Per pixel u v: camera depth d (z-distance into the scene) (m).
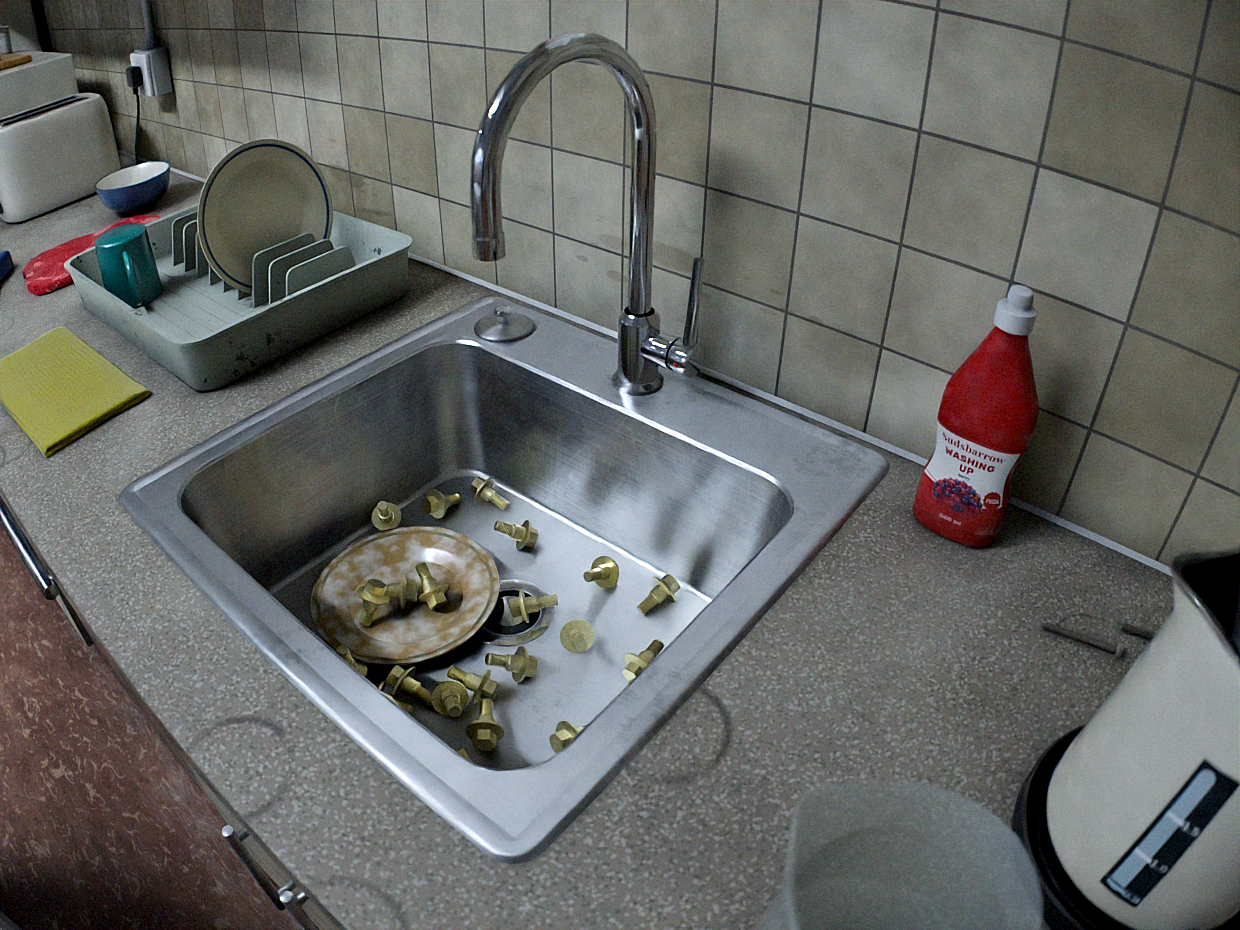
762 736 0.536
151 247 0.977
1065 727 0.539
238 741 0.506
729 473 0.781
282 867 0.461
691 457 0.801
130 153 1.606
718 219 0.792
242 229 0.951
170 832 1.318
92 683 1.563
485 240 0.605
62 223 1.285
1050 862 0.433
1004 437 0.618
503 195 0.954
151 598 0.600
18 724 1.446
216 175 0.891
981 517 0.664
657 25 0.723
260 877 0.721
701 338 0.877
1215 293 0.540
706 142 0.757
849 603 0.634
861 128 0.659
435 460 0.991
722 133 0.742
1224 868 0.341
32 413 0.780
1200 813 0.338
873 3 0.597
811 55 0.652
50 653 1.611
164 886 1.229
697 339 0.881
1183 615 0.358
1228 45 0.451
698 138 0.760
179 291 1.011
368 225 1.032
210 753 0.496
